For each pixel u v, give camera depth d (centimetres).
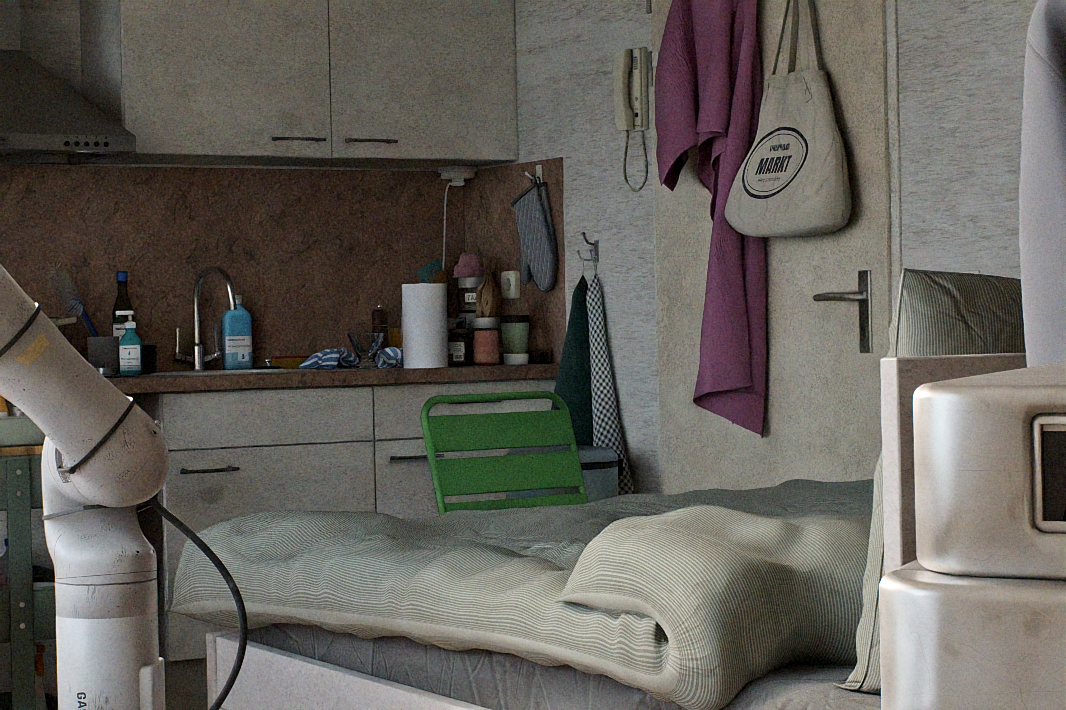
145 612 205.8
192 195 648.8
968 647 105.8
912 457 247.8
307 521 398.6
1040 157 234.7
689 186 582.1
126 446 202.8
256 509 597.2
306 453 604.2
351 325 673.5
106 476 202.1
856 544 294.0
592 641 299.2
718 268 545.7
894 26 510.8
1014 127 478.3
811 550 292.4
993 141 484.2
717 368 544.3
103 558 203.8
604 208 622.2
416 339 622.5
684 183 584.1
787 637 285.5
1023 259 237.3
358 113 637.0
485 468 543.7
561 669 320.2
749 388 549.4
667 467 594.6
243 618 206.4
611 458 592.3
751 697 281.3
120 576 204.1
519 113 661.9
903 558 247.2
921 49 503.9
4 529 563.7
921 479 111.7
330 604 365.1
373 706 365.6
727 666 280.2
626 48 610.3
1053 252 233.7
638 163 606.6
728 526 298.9
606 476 590.4
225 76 617.3
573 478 556.7
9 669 564.4
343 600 362.0
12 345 196.5
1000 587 105.4
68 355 200.5
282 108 625.6
